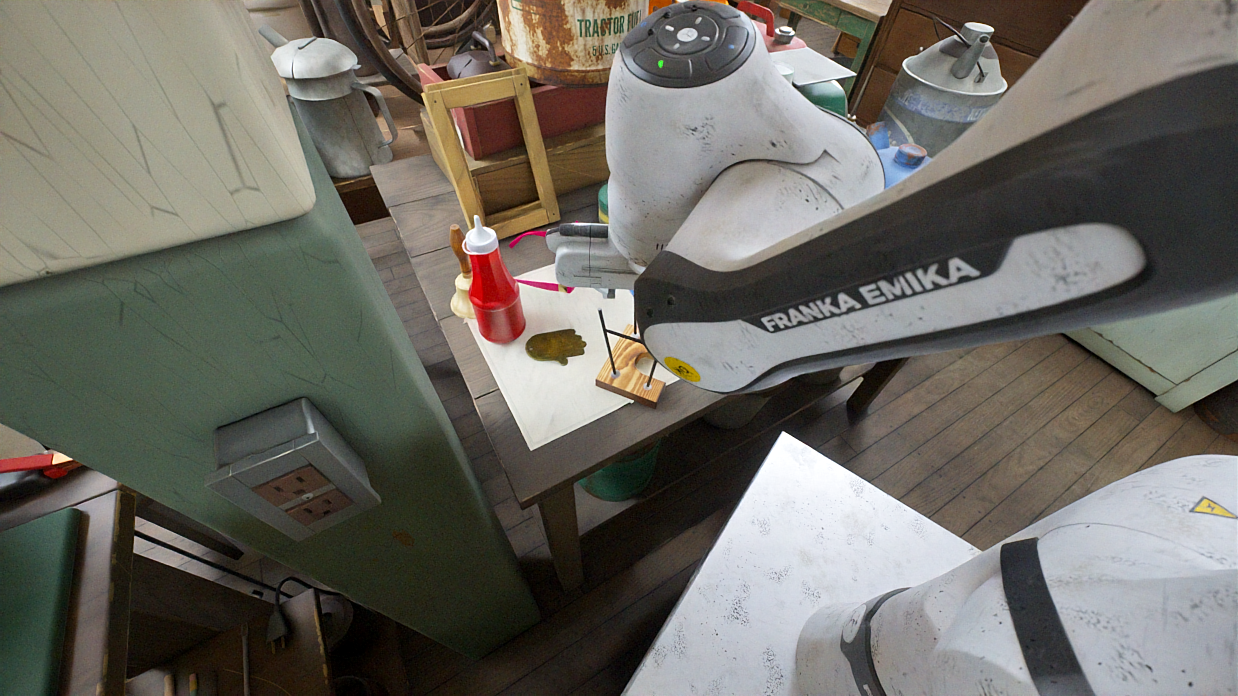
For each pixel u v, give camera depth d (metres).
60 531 0.405
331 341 0.294
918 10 1.945
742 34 0.231
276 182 0.219
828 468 0.640
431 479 0.464
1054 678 0.180
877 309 0.162
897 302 0.155
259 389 0.291
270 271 0.245
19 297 0.203
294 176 0.224
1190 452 1.609
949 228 0.128
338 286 0.271
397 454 0.408
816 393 1.436
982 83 0.815
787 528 0.585
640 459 1.030
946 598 0.330
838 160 0.251
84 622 0.375
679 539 1.330
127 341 0.233
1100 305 0.123
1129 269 0.114
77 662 0.358
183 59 0.176
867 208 0.155
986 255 0.127
